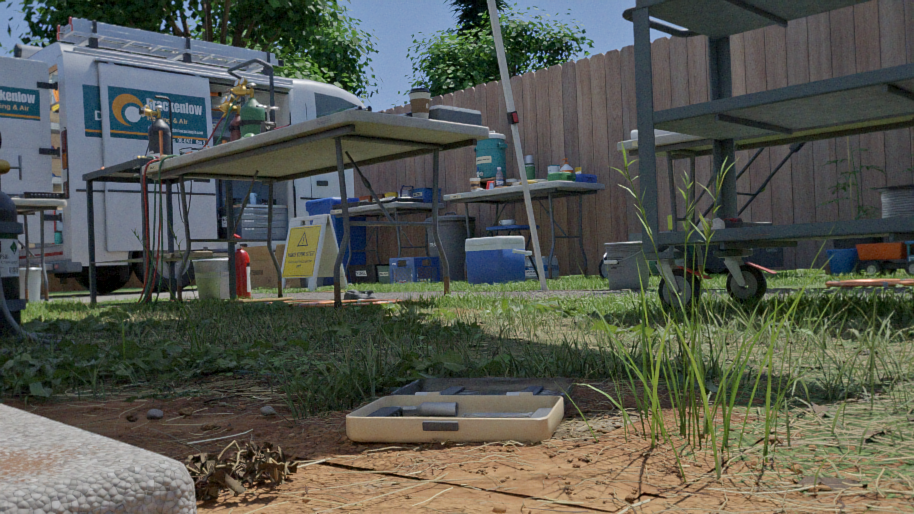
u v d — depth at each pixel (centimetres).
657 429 63.6
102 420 88.4
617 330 150.2
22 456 36.4
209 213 865.3
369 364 98.8
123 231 800.4
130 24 1477.3
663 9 222.3
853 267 444.4
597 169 644.4
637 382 93.1
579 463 58.0
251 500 56.2
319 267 663.9
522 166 420.8
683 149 403.0
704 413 68.8
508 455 60.9
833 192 502.9
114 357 138.5
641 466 58.2
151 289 427.4
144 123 821.3
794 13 231.0
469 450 61.6
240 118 433.4
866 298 207.6
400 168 816.6
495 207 724.5
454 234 692.5
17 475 33.1
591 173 648.7
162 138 473.9
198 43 895.7
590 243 650.9
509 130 710.5
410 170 805.8
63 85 780.3
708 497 52.6
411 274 690.8
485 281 548.6
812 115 215.5
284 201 979.7
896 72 175.8
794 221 532.9
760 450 64.9
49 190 781.2
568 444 63.2
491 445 63.9
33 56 841.1
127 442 77.8
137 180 512.4
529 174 663.7
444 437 65.8
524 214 700.2
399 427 66.7
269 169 419.7
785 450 64.5
